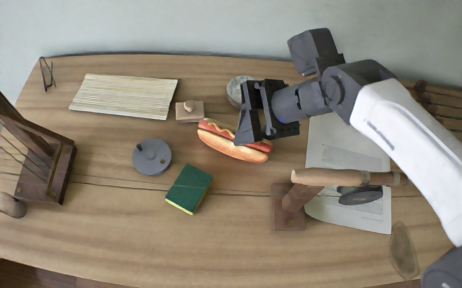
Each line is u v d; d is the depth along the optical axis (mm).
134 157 507
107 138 547
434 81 704
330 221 476
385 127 247
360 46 634
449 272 176
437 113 628
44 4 537
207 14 591
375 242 458
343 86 284
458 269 167
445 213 189
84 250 434
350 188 391
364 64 287
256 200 496
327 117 594
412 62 652
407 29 557
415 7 497
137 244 447
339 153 550
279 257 446
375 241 459
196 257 442
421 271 426
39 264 411
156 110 572
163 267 431
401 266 432
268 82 438
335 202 497
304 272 433
